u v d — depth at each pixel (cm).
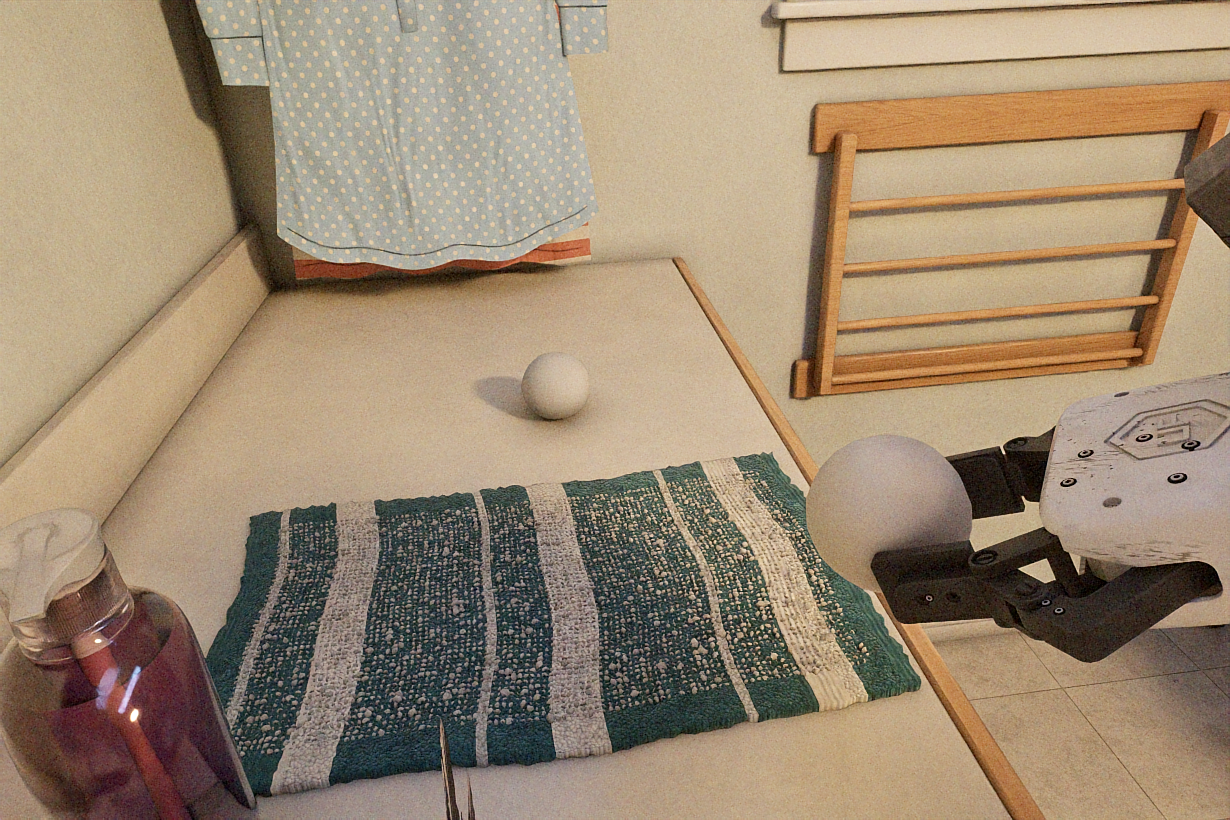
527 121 98.6
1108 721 156.1
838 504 33.6
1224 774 145.2
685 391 87.5
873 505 32.7
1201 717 156.1
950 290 137.5
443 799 45.1
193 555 65.3
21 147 65.9
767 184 124.9
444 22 92.8
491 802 44.8
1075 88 123.8
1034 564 170.5
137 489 74.2
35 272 66.3
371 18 91.3
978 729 47.8
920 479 32.8
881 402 146.5
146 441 78.2
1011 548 29.0
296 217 101.2
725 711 49.0
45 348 66.7
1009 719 157.3
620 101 116.5
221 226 108.3
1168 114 125.9
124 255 81.3
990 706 160.2
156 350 82.0
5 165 63.6
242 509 70.8
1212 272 142.3
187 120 100.1
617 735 47.8
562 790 45.3
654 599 58.1
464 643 55.0
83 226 74.2
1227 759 147.8
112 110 81.5
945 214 130.9
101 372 73.3
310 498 71.9
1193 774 145.4
